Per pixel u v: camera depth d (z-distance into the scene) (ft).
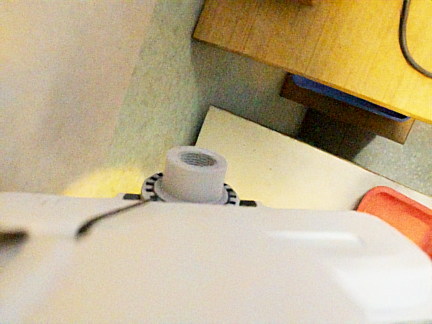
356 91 0.712
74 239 0.292
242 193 1.044
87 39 0.572
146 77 0.777
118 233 0.176
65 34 0.527
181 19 0.797
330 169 0.933
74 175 0.695
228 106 1.325
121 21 0.626
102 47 0.613
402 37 0.655
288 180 0.984
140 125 0.841
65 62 0.552
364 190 0.899
